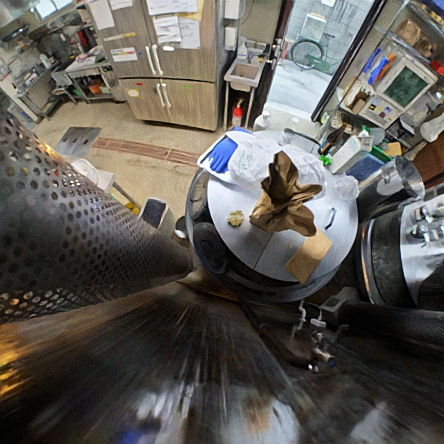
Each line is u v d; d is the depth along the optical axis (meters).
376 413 0.160
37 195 0.093
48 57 1.622
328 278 0.950
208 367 0.325
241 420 0.176
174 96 1.534
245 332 0.656
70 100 2.401
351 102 1.320
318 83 2.527
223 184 0.809
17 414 0.054
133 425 0.122
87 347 0.232
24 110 1.833
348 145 0.664
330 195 0.807
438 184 1.372
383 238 0.908
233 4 0.686
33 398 0.083
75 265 0.140
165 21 0.767
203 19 0.741
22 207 0.079
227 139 0.878
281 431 0.154
